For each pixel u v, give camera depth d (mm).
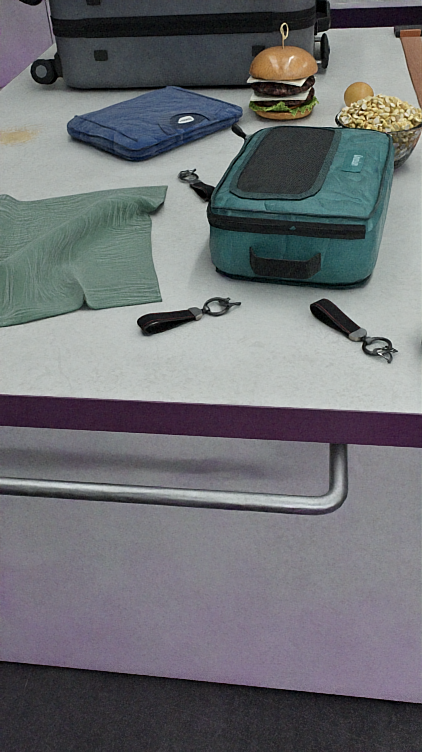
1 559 904
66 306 769
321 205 729
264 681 994
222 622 922
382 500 749
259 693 1010
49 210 962
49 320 753
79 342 719
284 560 830
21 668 1061
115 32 1279
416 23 2955
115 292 787
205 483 770
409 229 864
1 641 1024
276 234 738
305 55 1136
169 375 668
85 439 754
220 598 891
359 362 667
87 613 952
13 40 2784
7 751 968
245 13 1235
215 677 1005
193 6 1240
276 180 768
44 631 993
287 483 753
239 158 840
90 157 1104
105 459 769
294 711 987
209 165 1053
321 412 622
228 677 1000
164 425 656
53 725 991
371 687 966
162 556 856
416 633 880
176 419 650
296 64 1122
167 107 1157
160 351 699
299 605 878
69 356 701
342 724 970
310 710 987
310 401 628
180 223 911
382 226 785
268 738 961
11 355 708
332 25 3002
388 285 769
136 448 752
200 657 979
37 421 676
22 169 1081
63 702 1016
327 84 1316
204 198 960
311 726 970
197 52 1284
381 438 630
